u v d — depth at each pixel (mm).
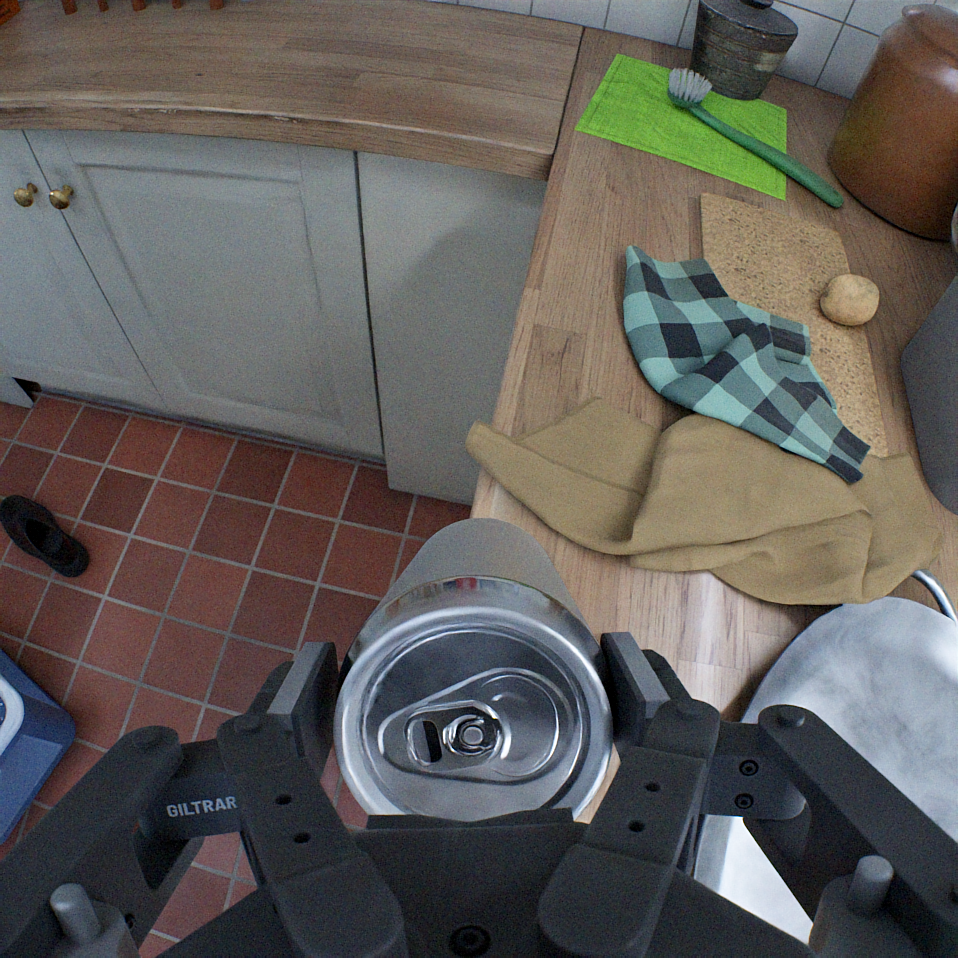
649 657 144
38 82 632
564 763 130
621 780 85
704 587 383
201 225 800
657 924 64
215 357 1078
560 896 61
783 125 692
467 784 130
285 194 741
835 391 471
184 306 964
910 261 584
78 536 1273
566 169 584
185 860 97
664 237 546
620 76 703
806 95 756
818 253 560
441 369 998
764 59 648
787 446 398
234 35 698
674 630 367
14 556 1229
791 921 283
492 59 695
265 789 83
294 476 1401
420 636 131
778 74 775
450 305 868
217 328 1002
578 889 62
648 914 57
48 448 1370
